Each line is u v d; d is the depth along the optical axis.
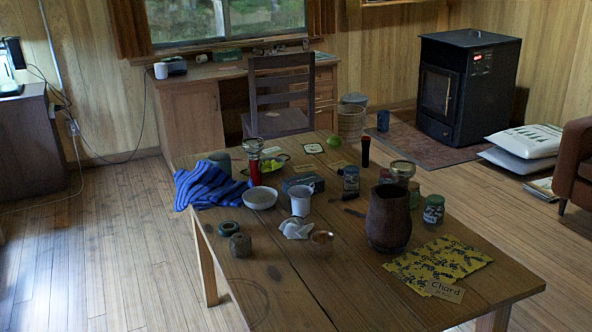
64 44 3.350
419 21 4.440
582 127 2.543
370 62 4.400
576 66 3.449
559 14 3.488
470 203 3.013
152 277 2.471
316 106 3.631
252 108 2.897
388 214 1.281
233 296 1.211
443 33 3.858
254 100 2.874
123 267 2.558
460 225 1.459
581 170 2.564
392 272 1.263
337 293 1.204
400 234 1.302
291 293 1.210
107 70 3.527
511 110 4.087
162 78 3.191
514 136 3.328
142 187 3.400
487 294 1.178
